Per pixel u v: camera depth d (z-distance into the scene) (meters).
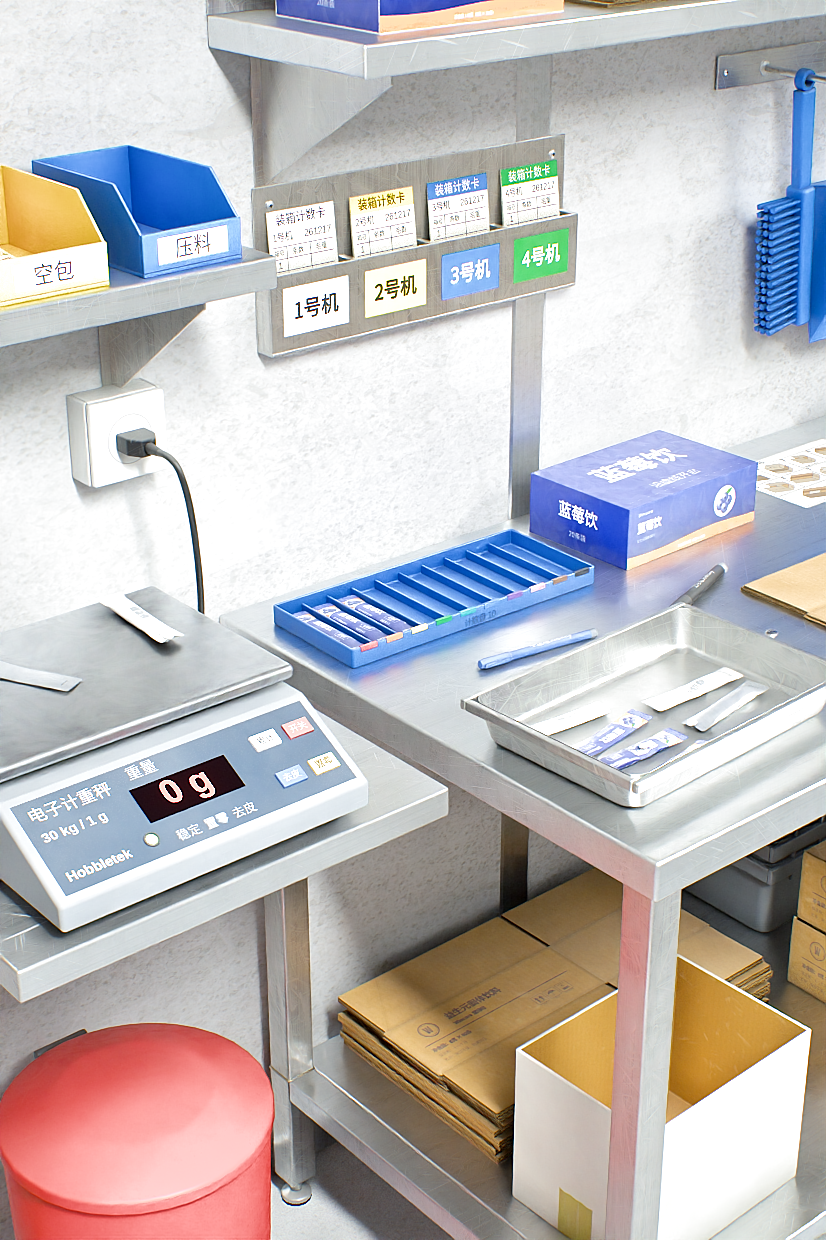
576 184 2.205
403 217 2.042
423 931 2.465
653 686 1.904
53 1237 1.846
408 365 2.129
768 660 1.909
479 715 1.779
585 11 1.836
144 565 1.983
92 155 1.761
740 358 2.500
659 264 2.341
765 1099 2.038
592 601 2.097
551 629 2.033
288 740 1.675
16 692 1.658
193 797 1.602
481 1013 2.295
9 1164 1.849
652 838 1.654
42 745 1.573
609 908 2.498
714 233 2.387
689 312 2.406
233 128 1.878
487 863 2.504
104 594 1.962
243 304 1.956
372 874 2.366
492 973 2.369
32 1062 1.984
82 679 1.681
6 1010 2.058
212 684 1.672
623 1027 1.757
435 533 2.243
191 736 1.646
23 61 1.712
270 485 2.057
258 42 1.764
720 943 2.426
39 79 1.728
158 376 1.917
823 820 2.538
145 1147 1.841
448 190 2.075
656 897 1.632
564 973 2.368
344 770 1.672
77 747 1.580
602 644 1.906
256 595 2.095
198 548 1.854
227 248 1.688
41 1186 1.819
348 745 1.803
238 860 1.622
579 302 2.272
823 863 2.366
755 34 2.317
